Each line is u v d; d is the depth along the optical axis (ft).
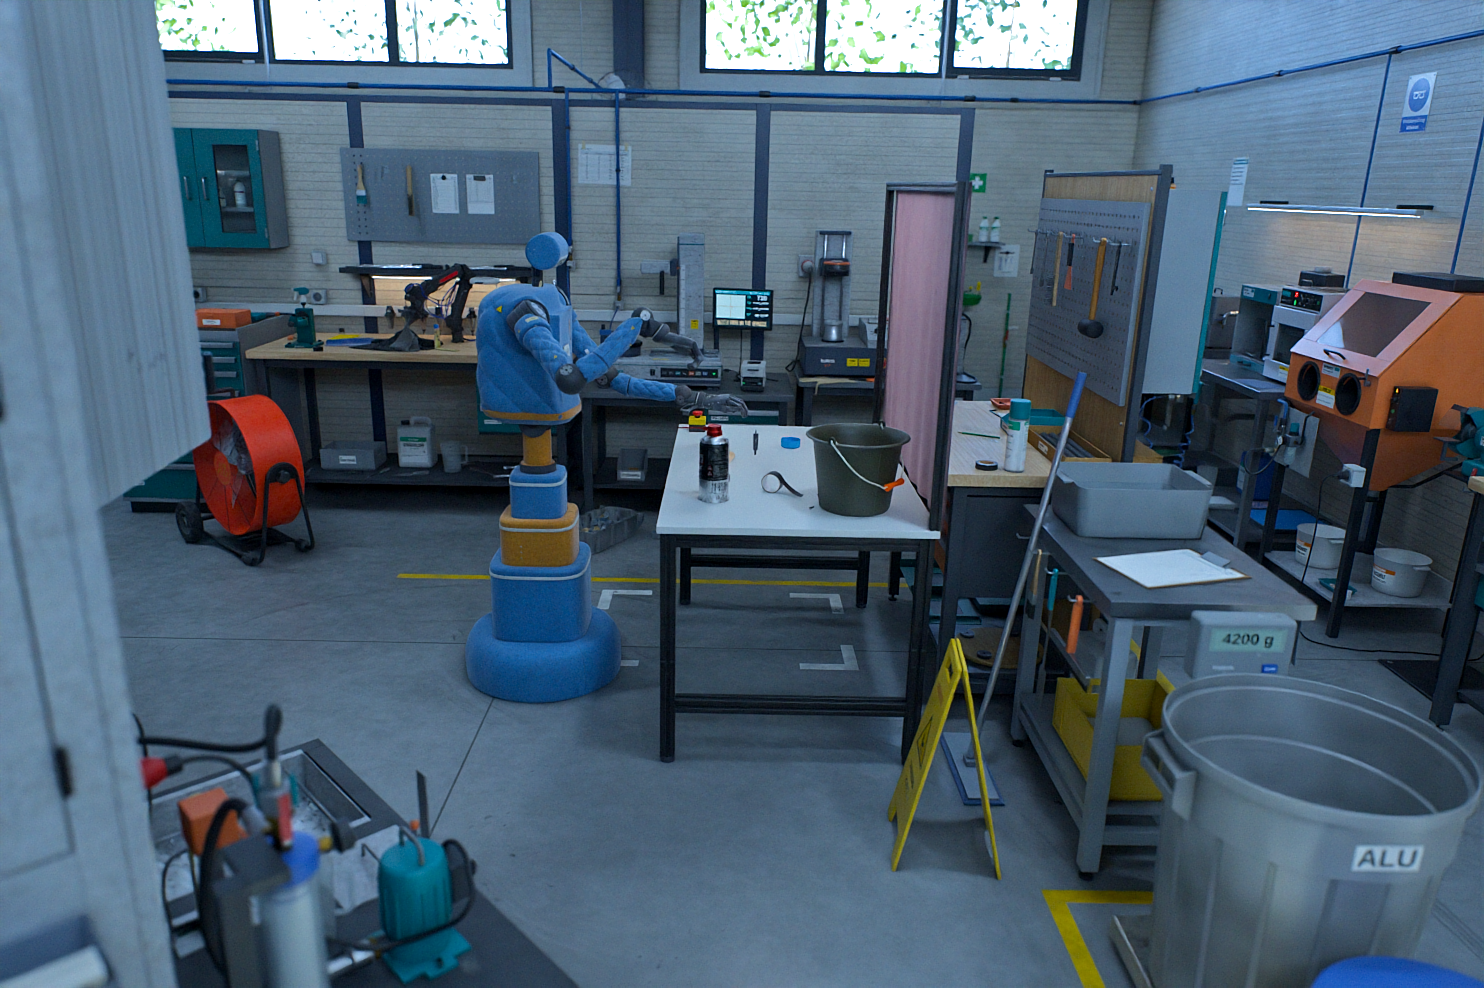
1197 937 6.866
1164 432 23.663
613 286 19.700
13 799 3.810
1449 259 15.331
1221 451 22.276
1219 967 6.761
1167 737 6.937
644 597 15.154
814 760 10.945
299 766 8.815
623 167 19.073
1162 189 10.000
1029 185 27.616
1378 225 17.023
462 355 17.513
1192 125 23.981
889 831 9.764
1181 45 24.659
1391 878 6.121
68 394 3.641
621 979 7.883
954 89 26.864
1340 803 7.567
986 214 27.829
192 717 11.549
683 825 9.790
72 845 4.025
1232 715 7.744
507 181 19.093
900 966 8.073
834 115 18.817
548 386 11.223
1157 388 11.125
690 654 13.350
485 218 19.283
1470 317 12.988
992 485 10.858
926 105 27.042
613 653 12.526
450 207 19.224
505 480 18.540
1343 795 7.544
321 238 19.446
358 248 19.500
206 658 12.961
